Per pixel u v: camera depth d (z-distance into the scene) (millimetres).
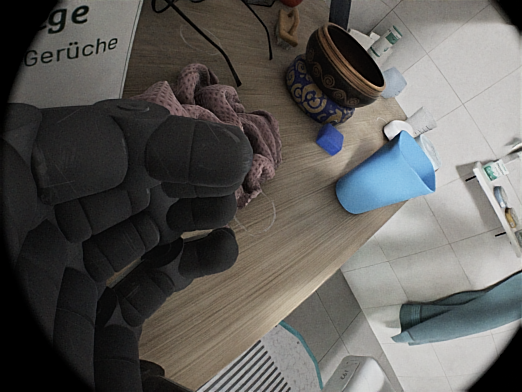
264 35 387
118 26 66
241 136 62
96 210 64
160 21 263
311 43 304
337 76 291
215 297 171
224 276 181
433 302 1141
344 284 1474
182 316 153
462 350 1067
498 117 818
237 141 60
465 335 971
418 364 1257
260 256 206
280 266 213
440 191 1026
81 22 54
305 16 550
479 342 1001
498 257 906
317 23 575
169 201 86
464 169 942
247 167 64
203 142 57
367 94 307
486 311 885
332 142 321
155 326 141
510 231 751
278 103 322
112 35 67
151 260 103
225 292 176
